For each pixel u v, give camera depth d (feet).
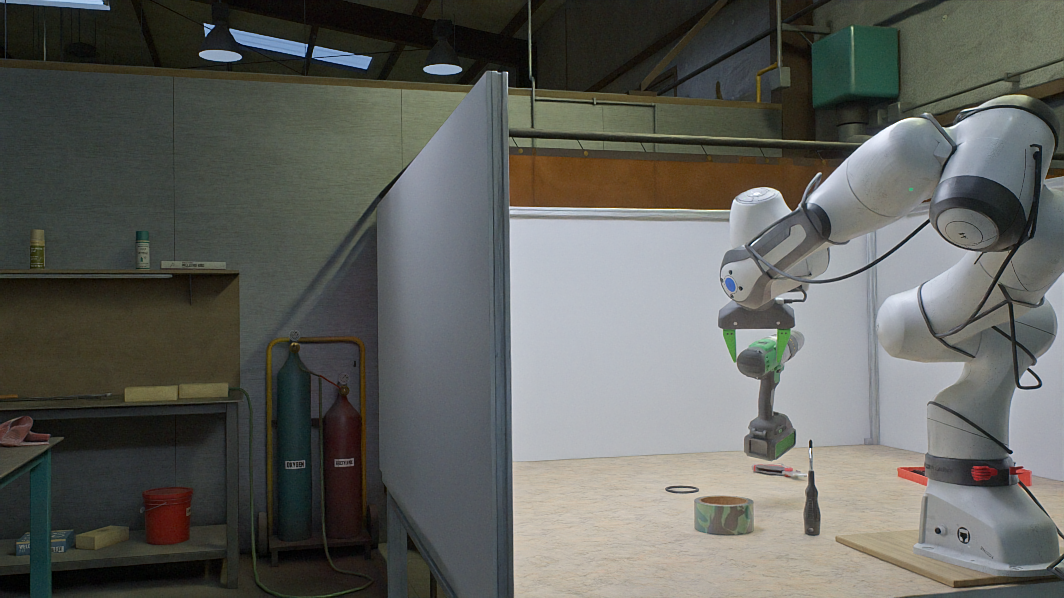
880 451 8.354
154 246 16.626
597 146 18.948
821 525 5.421
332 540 16.450
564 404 8.122
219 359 16.761
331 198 17.485
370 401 17.601
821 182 20.109
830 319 8.764
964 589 4.121
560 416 8.111
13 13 44.396
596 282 8.216
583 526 5.476
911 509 5.836
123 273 15.882
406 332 5.999
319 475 17.318
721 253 8.510
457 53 38.831
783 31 19.549
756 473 7.260
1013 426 7.187
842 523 5.467
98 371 16.216
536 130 10.297
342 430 16.565
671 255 8.392
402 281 6.175
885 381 8.704
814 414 8.702
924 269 8.165
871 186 4.108
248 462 16.981
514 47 39.610
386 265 7.096
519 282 8.048
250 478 15.945
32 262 15.614
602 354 8.215
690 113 19.526
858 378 8.822
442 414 4.684
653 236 8.354
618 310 8.260
